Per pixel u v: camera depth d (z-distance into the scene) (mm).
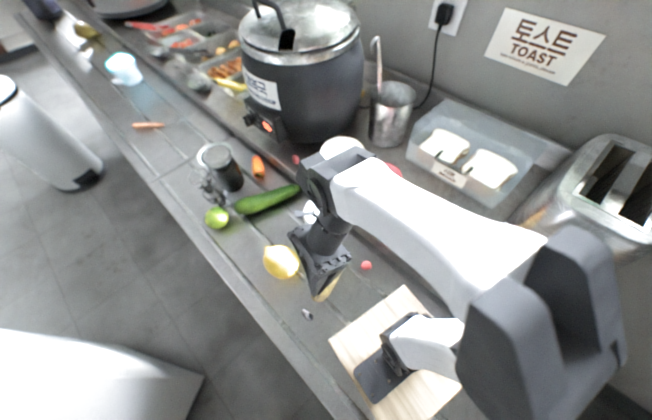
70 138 1807
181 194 789
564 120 648
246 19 632
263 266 653
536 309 129
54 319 1435
